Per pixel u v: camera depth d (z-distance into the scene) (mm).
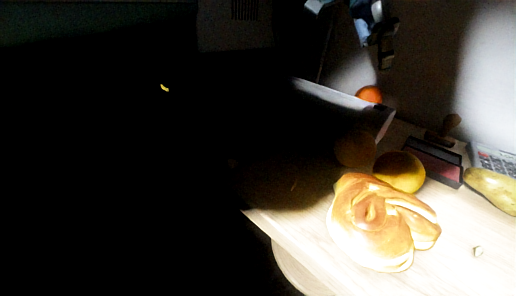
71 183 335
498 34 430
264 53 684
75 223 343
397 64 563
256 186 322
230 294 625
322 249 249
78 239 353
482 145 483
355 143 343
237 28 582
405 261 218
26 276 273
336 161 400
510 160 443
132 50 760
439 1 467
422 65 530
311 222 279
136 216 1071
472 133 517
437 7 473
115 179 1258
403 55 547
